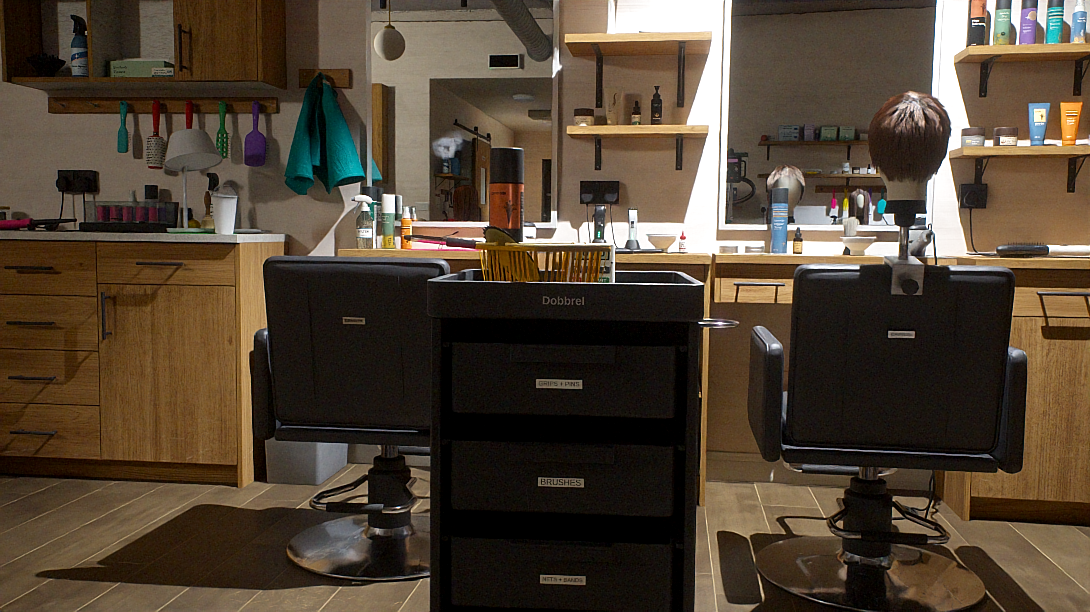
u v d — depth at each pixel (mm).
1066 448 3066
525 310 1265
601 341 1634
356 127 3702
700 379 3398
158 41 3779
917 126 2140
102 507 3177
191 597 2415
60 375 3483
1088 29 3315
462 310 1271
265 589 2469
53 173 3892
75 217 3893
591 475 1292
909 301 2255
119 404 3460
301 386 2517
